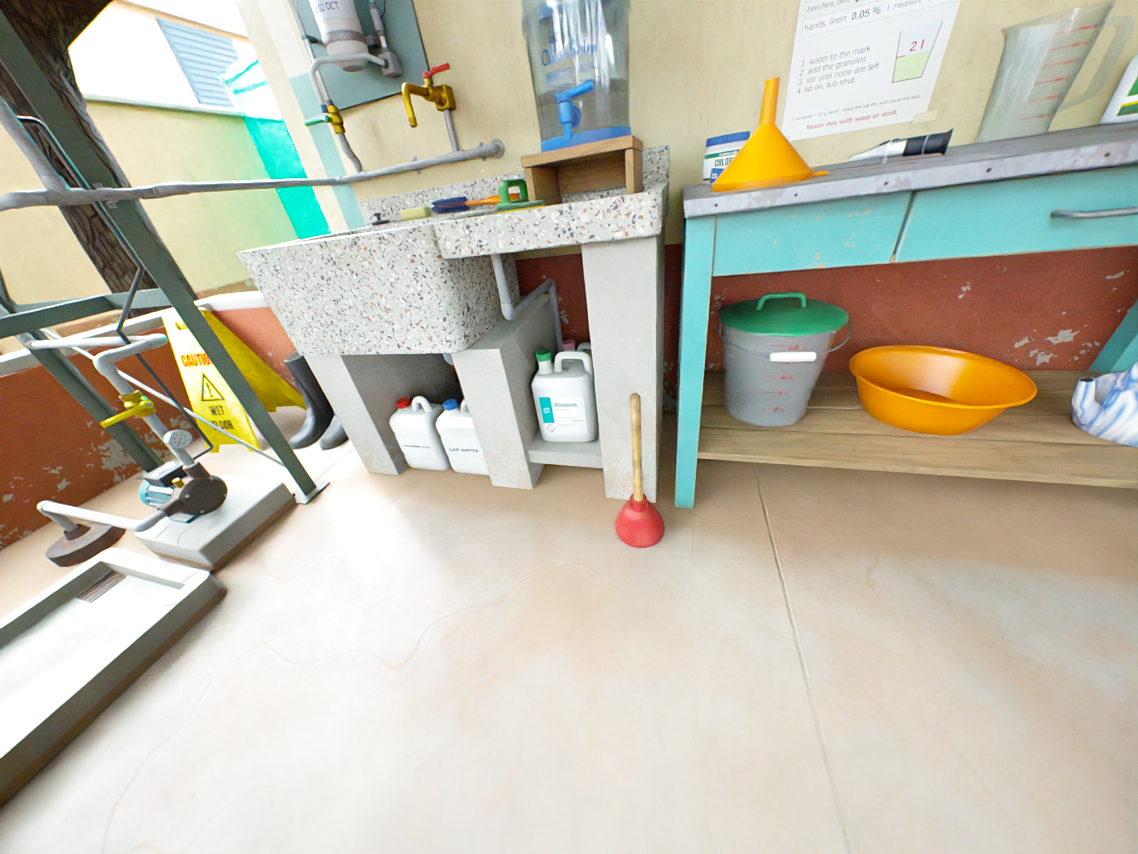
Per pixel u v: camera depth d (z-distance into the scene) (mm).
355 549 1071
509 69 1012
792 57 852
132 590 1011
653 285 736
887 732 589
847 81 849
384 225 1242
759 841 513
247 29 1137
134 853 591
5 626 913
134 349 955
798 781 557
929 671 647
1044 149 491
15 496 1321
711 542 926
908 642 688
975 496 933
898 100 843
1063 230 533
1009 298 982
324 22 958
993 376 883
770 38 848
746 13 838
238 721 732
